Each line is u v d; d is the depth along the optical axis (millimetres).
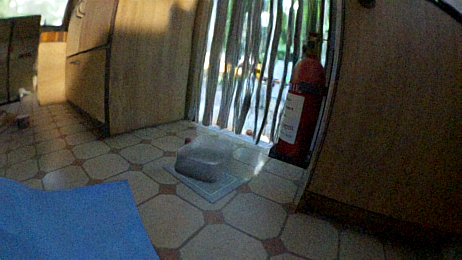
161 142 614
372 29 196
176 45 735
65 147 445
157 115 770
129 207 300
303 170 551
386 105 213
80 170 364
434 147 160
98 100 566
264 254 247
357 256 221
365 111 238
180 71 810
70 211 207
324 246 258
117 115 596
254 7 594
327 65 536
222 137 749
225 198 382
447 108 130
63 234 152
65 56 878
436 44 118
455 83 105
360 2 189
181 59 790
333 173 287
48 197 192
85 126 638
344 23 221
